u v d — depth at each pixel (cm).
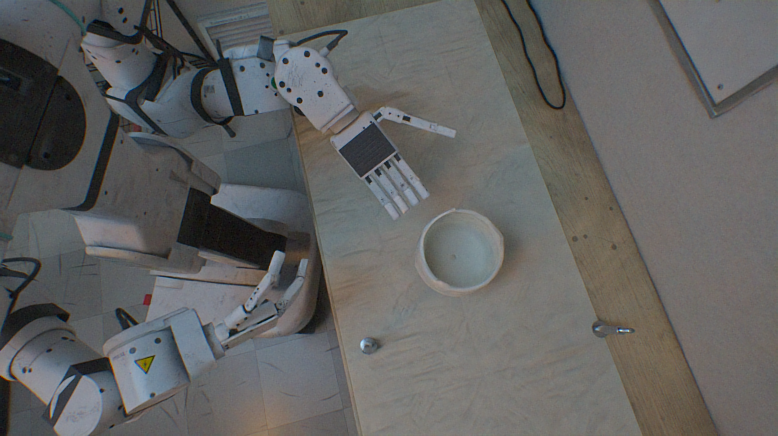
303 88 55.3
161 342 51.7
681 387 73.8
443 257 76.0
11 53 37.1
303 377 159.1
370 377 74.9
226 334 53.2
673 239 71.2
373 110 89.9
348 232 82.4
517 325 77.0
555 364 75.0
